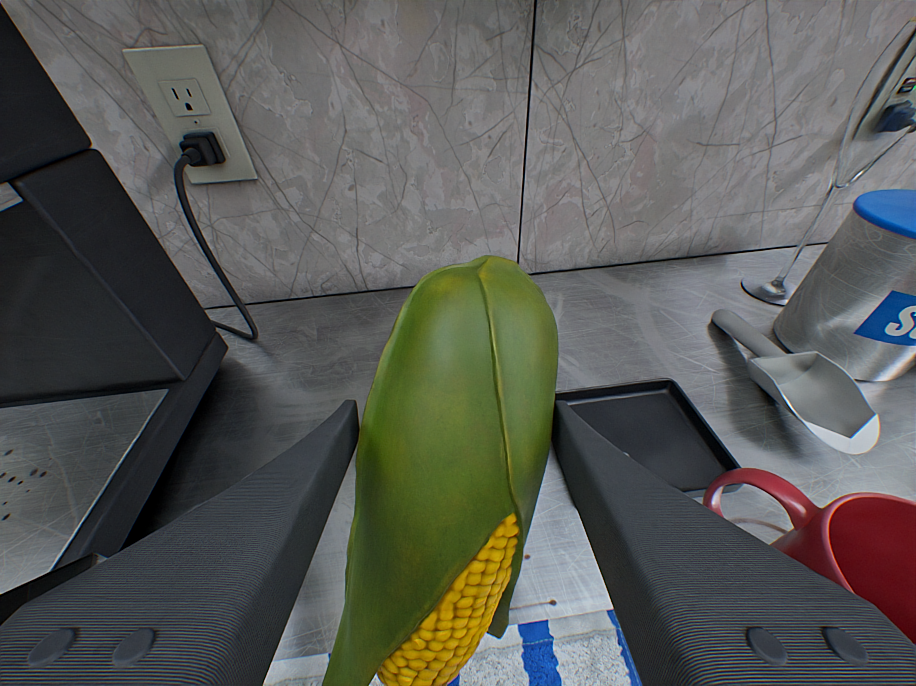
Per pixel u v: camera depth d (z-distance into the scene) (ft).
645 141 1.368
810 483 0.906
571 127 1.305
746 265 1.672
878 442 0.981
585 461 0.289
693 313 1.429
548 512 0.884
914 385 1.117
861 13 1.183
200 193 1.303
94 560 0.525
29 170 0.729
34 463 0.898
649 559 0.205
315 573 0.808
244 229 1.406
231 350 1.394
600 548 0.254
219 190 1.304
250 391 1.229
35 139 0.741
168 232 1.379
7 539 0.762
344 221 1.433
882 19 1.201
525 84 1.202
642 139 1.362
